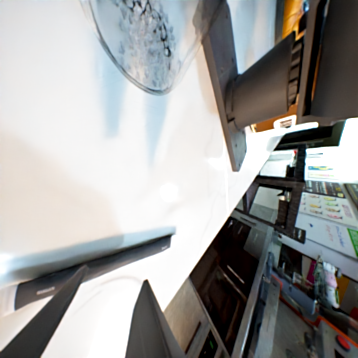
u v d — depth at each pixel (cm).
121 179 6.2
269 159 436.6
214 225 14.9
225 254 107.3
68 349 5.3
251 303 70.6
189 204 10.7
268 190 258.3
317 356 52.8
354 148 306.5
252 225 126.6
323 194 191.6
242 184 21.5
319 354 53.3
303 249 129.0
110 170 5.8
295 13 25.5
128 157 6.3
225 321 68.5
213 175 13.3
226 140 14.2
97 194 5.5
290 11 25.7
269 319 64.5
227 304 75.2
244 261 96.3
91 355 6.0
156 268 8.6
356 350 49.8
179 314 79.2
